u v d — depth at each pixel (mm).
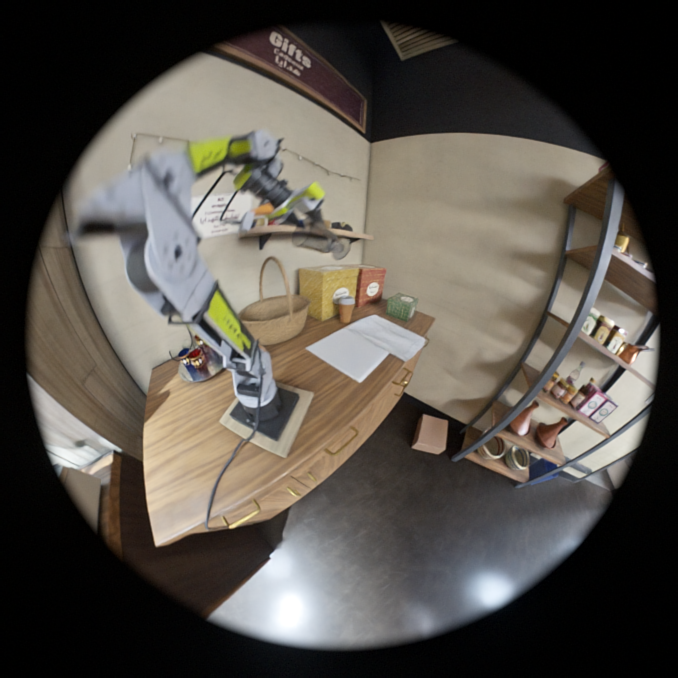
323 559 245
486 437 580
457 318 896
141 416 223
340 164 631
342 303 737
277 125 249
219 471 177
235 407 311
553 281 300
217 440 240
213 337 200
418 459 889
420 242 877
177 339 448
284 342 623
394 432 1140
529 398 365
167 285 66
